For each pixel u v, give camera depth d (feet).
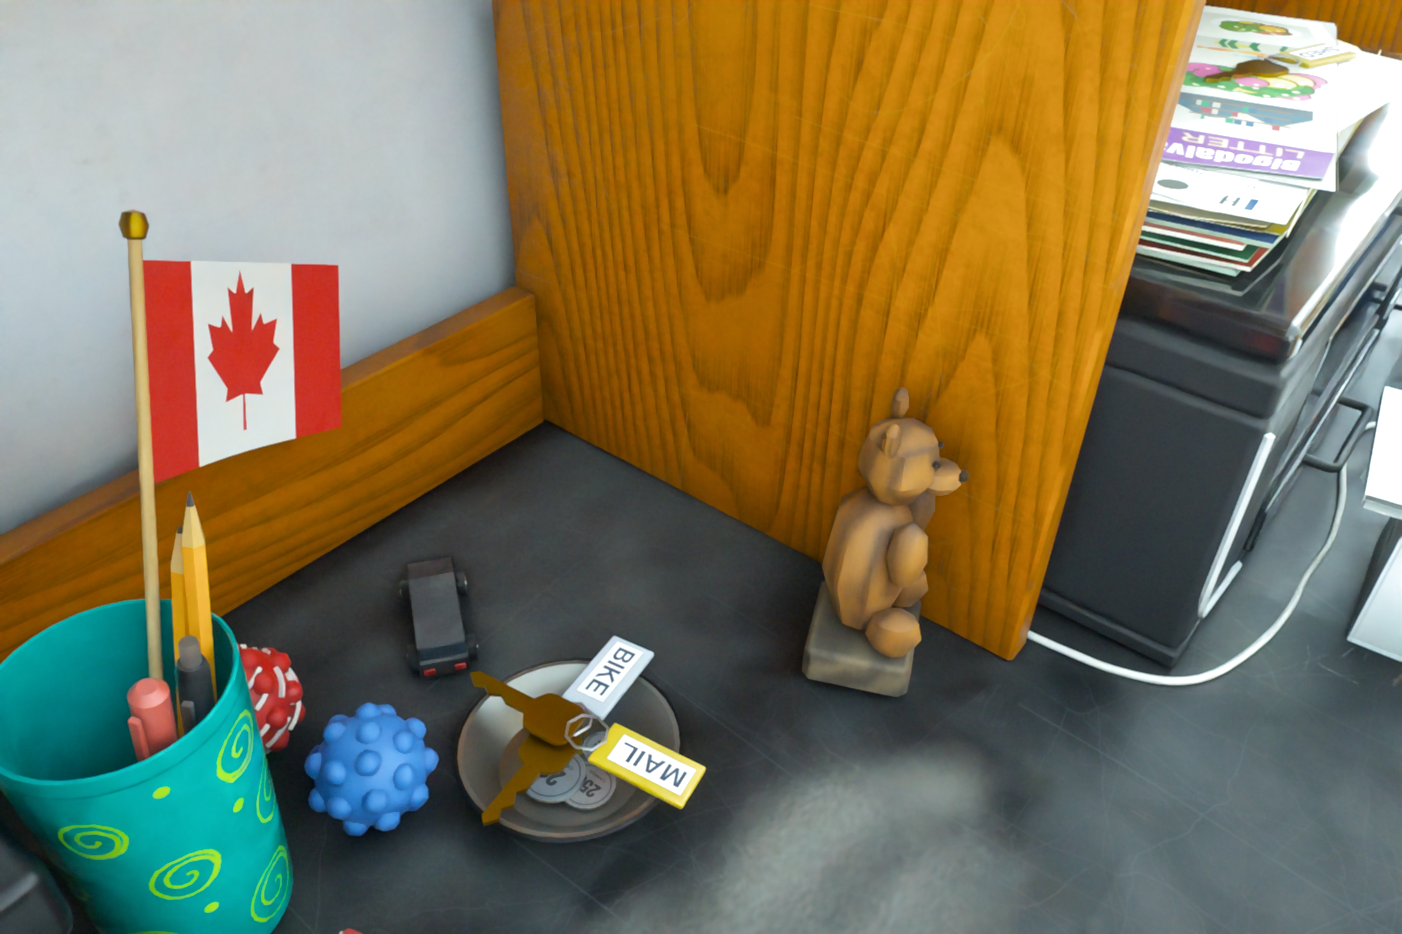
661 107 1.687
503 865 1.460
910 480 1.501
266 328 1.499
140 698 1.061
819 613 1.752
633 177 1.793
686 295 1.841
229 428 1.421
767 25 1.501
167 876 1.185
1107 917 1.422
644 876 1.452
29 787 1.066
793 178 1.592
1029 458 1.558
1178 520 1.623
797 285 1.680
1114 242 1.335
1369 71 1.956
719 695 1.703
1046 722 1.676
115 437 1.668
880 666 1.671
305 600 1.846
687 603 1.862
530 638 1.789
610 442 2.164
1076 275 1.386
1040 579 1.695
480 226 2.087
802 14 1.460
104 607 1.249
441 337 1.959
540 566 1.926
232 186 1.657
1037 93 1.310
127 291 1.593
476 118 1.976
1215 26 2.145
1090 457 1.668
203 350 1.345
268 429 1.520
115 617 1.260
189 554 1.159
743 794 1.559
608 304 1.977
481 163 2.027
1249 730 1.673
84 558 1.567
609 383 2.081
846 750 1.624
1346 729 1.679
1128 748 1.640
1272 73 1.889
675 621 1.827
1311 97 1.810
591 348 2.066
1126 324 1.544
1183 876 1.472
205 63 1.552
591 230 1.915
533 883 1.441
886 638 1.638
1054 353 1.456
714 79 1.599
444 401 2.016
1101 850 1.500
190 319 1.308
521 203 2.000
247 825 1.247
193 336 1.318
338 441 1.853
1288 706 1.712
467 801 1.465
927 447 1.500
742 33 1.533
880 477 1.508
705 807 1.540
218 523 1.726
